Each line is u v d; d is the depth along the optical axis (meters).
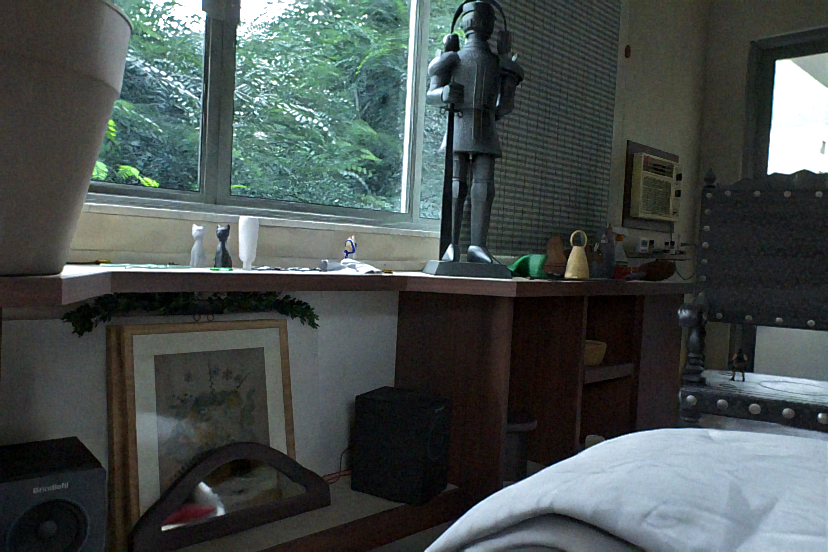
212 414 1.673
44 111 0.957
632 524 0.621
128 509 1.505
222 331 1.727
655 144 3.492
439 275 1.955
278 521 1.728
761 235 2.234
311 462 1.937
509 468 2.121
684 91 3.689
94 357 1.538
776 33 3.590
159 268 1.473
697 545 0.586
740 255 2.256
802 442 0.828
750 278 2.236
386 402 1.906
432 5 7.273
